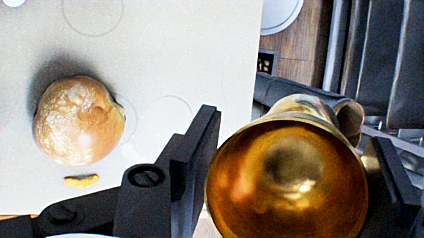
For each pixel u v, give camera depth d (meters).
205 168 0.110
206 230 1.540
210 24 0.426
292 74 1.488
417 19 1.061
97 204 0.084
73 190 0.421
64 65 0.385
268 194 0.144
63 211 0.078
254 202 0.140
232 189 0.133
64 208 0.079
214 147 0.123
